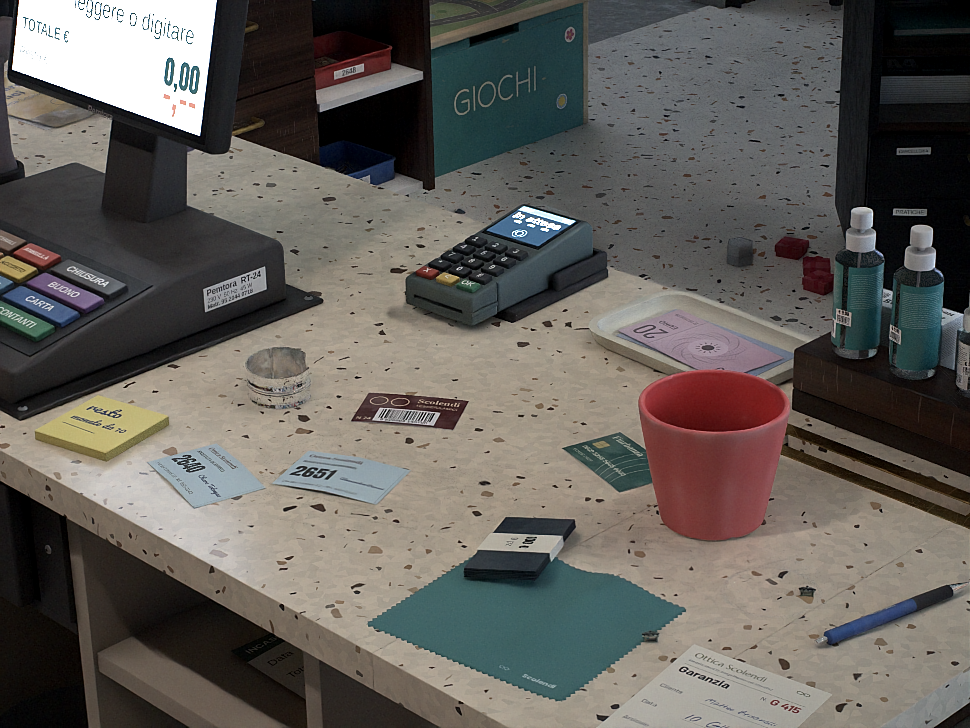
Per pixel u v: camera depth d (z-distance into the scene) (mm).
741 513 1676
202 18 1970
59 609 1900
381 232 2255
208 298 2025
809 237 4673
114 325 1959
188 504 1756
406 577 1650
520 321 2054
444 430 1861
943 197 4151
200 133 1984
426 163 4688
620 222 4769
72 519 1797
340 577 1652
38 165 2449
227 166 2434
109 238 2077
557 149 5180
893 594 1614
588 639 1568
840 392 1836
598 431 1853
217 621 1937
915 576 1636
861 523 1707
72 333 1938
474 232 2249
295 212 2309
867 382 1812
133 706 1944
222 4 1952
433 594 1627
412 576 1651
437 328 2044
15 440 1861
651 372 1952
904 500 1736
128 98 2049
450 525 1718
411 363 1978
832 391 1842
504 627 1584
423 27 4566
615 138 5239
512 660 1546
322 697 1669
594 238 4692
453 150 5046
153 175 2098
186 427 1876
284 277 2084
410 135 4697
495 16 5049
